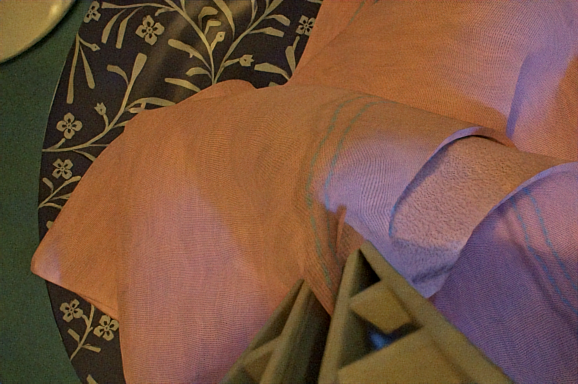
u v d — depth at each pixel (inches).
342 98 3.84
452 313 4.65
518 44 4.44
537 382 4.58
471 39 4.54
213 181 4.71
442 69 4.72
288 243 2.69
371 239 3.05
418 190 3.50
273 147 3.38
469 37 4.55
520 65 4.49
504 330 4.68
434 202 3.50
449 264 3.39
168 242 5.18
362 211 3.08
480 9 4.51
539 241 4.84
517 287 4.80
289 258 2.82
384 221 3.17
